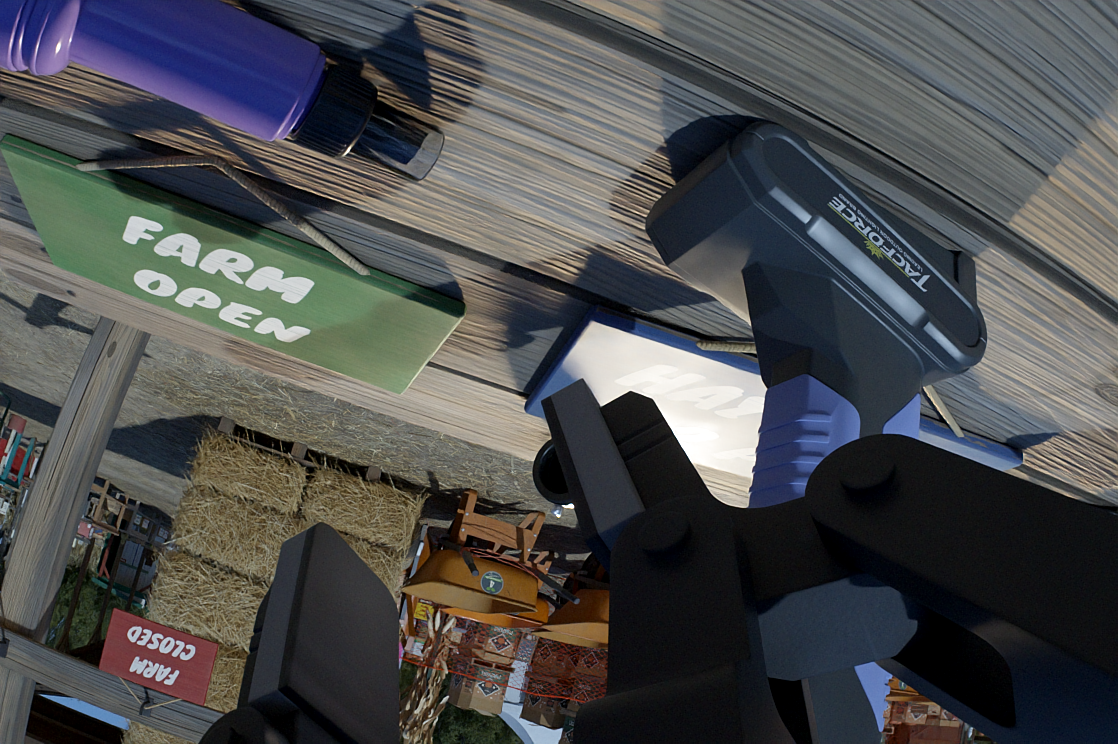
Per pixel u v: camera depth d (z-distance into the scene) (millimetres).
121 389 1422
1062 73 137
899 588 57
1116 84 133
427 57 182
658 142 197
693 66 172
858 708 152
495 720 30102
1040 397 276
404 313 315
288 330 363
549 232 250
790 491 169
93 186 260
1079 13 121
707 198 185
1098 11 118
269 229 284
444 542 4646
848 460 64
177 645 1232
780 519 72
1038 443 316
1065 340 233
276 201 257
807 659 69
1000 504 53
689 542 68
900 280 182
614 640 62
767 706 53
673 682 50
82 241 312
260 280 313
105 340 1391
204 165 251
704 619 59
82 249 322
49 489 1264
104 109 223
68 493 1278
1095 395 262
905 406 182
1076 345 234
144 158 244
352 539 4082
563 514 4318
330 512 4075
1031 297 217
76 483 1291
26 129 240
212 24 154
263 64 163
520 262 273
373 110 188
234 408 3803
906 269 184
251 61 161
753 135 171
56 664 1154
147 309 407
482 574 4037
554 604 5251
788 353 191
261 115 170
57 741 3543
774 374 195
